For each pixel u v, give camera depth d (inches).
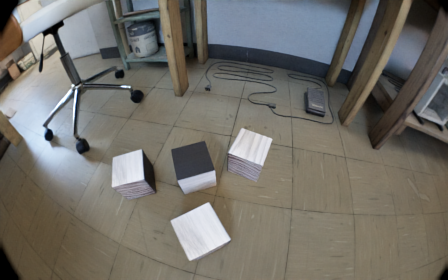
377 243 14.38
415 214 15.69
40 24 8.06
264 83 33.14
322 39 30.06
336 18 25.45
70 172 19.36
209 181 18.44
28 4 36.95
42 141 22.59
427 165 21.35
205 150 18.26
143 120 26.24
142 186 16.80
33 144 21.93
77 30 38.89
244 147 18.65
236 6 29.02
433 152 23.59
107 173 19.97
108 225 15.74
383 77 25.90
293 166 21.76
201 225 13.45
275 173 21.10
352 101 23.62
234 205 18.49
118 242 14.72
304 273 13.54
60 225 14.26
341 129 26.37
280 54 35.56
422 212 15.59
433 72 10.54
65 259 11.73
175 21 20.53
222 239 12.78
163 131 24.87
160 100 29.41
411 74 14.58
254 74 35.54
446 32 6.44
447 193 16.50
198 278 13.40
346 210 17.69
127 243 14.83
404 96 16.48
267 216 17.71
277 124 26.38
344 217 17.14
